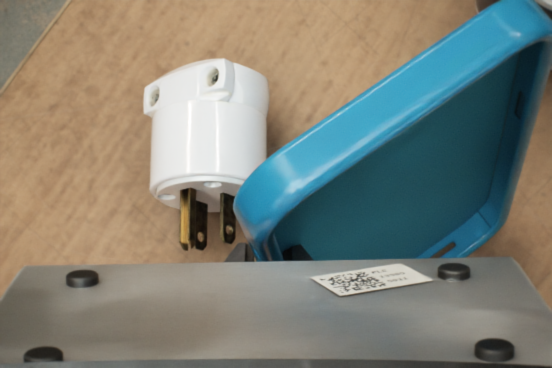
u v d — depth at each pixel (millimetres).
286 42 431
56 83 435
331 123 242
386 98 243
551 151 407
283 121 421
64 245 415
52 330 191
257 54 430
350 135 241
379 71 423
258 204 242
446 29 426
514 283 211
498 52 244
